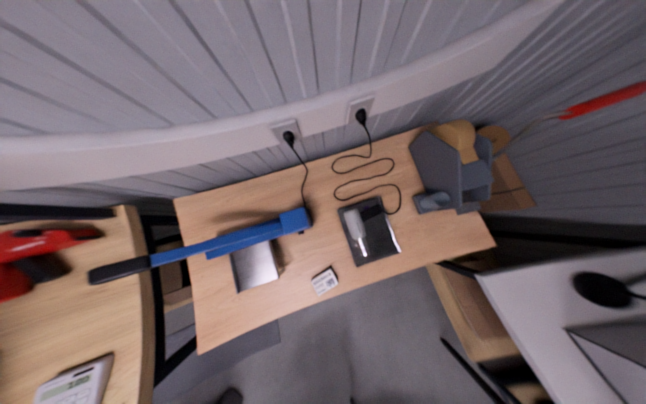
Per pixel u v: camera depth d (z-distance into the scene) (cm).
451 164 50.8
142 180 57.3
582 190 94.5
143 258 38.6
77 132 39.6
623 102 82.1
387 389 135.7
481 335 118.1
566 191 98.3
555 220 105.2
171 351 136.7
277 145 57.2
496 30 43.9
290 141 45.0
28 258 55.5
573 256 74.9
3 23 26.6
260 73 33.2
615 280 70.3
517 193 107.3
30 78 31.3
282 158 66.6
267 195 65.4
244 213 64.4
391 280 144.7
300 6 27.2
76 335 56.0
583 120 88.7
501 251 136.6
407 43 38.9
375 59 38.4
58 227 59.3
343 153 68.1
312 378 135.5
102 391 54.1
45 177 45.8
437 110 72.8
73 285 57.5
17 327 56.4
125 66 29.7
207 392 134.5
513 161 110.4
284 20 28.3
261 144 49.2
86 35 26.9
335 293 61.3
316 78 37.6
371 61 38.9
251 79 34.3
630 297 69.7
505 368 139.5
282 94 38.6
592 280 70.1
